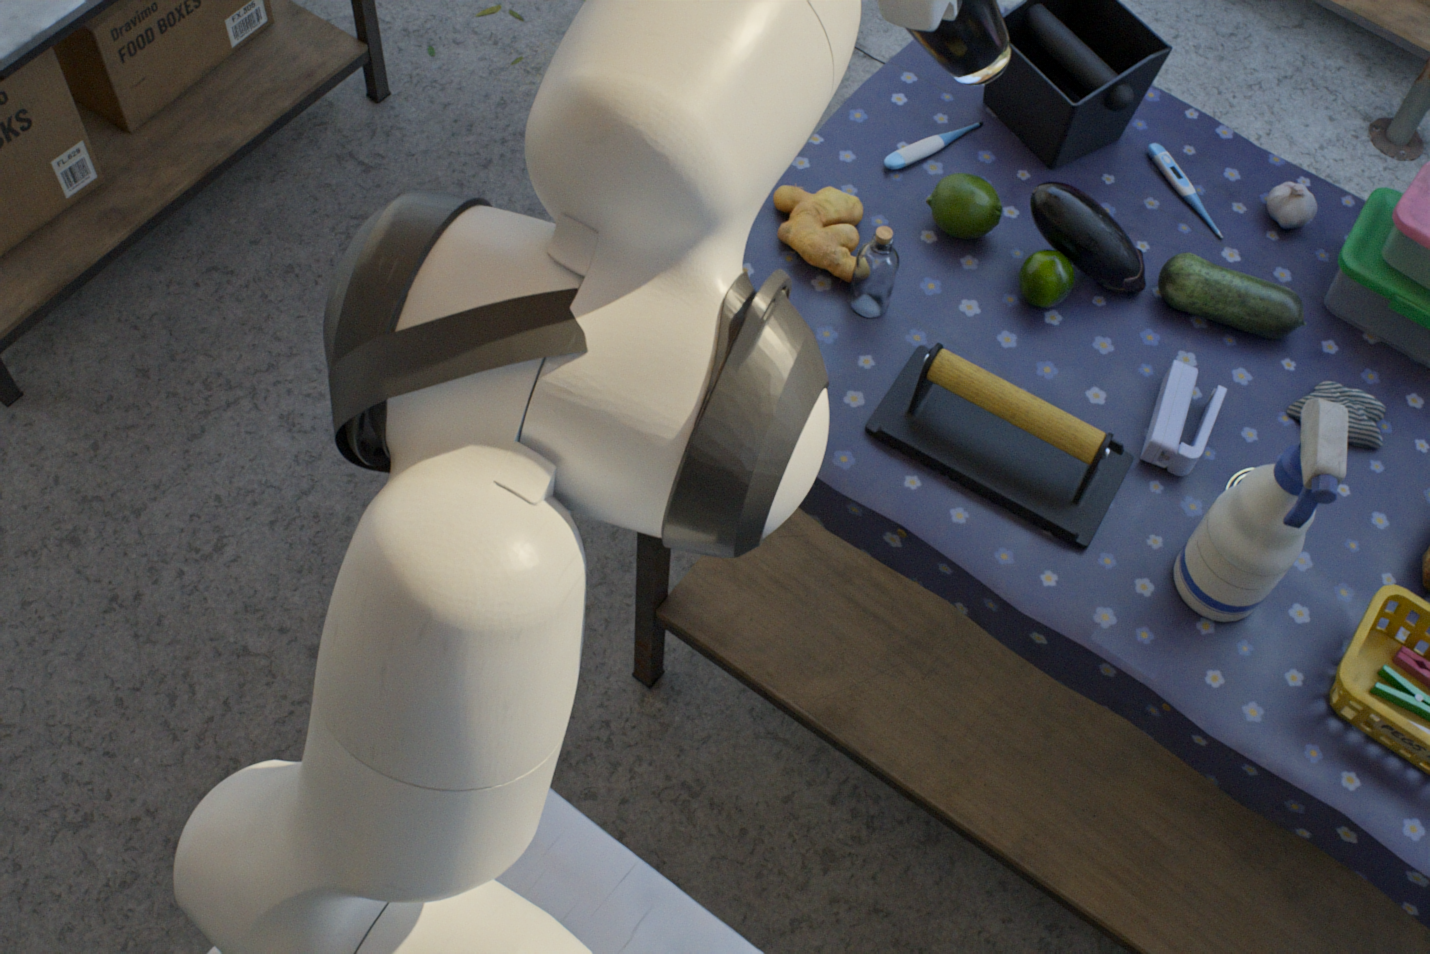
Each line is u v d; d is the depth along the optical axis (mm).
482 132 2469
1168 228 1404
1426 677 1133
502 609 521
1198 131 1484
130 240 2155
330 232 2330
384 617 525
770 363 545
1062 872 1576
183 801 1805
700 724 1906
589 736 1888
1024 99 1412
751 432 540
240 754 1845
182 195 2200
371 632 531
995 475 1224
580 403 544
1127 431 1268
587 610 1988
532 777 584
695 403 541
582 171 526
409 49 2575
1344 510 1235
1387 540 1220
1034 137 1430
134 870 1752
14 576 1963
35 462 2065
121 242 2140
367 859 591
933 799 1616
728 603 1737
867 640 1720
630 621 1982
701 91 519
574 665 571
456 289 553
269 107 2286
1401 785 1096
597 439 547
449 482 542
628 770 1866
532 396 547
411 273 556
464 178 2408
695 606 1733
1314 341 1337
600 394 542
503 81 2540
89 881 1740
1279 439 1273
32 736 1838
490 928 674
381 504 541
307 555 2009
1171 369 1266
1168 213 1416
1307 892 1573
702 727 1904
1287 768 1101
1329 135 2595
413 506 533
